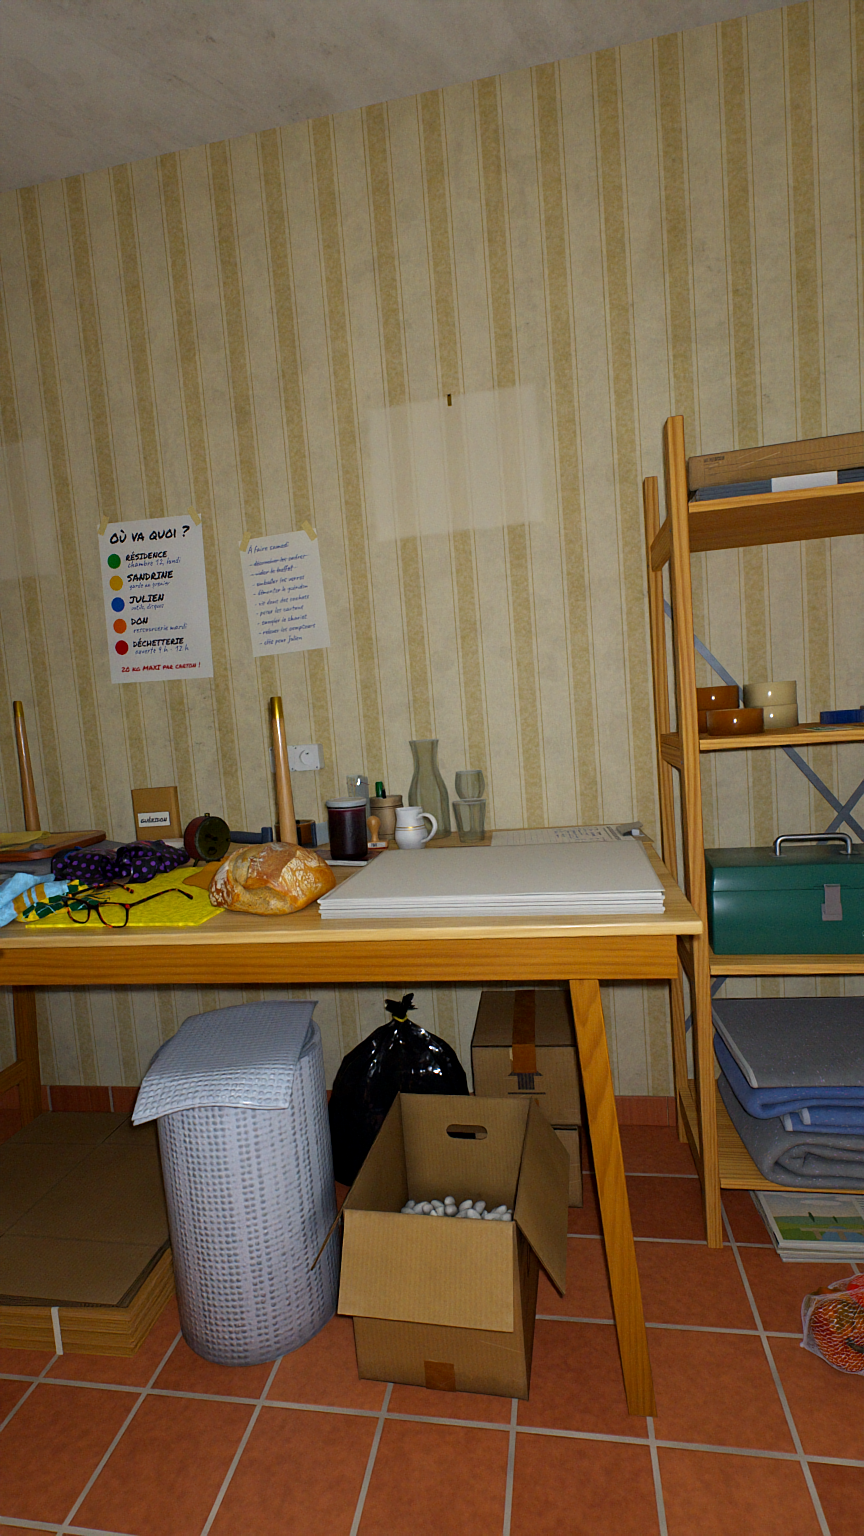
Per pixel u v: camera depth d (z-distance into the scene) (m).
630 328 1.628
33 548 1.938
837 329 1.556
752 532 1.456
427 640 1.776
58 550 1.926
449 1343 1.115
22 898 1.177
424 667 1.784
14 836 1.777
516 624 1.735
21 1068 1.945
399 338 1.719
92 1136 1.723
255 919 1.105
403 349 1.719
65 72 1.539
